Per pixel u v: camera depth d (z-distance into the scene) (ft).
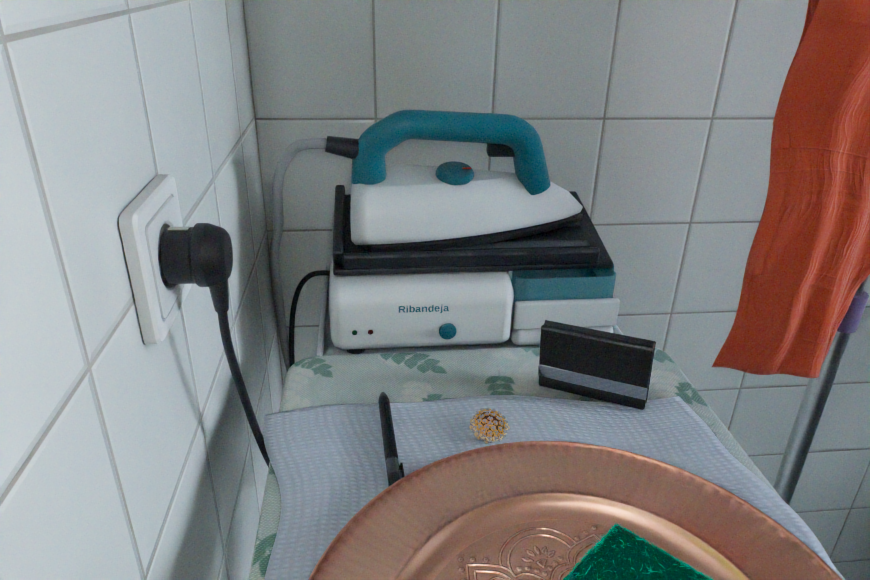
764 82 2.792
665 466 1.547
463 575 1.316
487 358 2.067
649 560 1.189
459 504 1.450
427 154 2.774
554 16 2.579
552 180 2.889
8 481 0.791
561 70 2.676
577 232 2.359
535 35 2.603
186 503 1.532
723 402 3.582
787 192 2.155
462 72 2.637
